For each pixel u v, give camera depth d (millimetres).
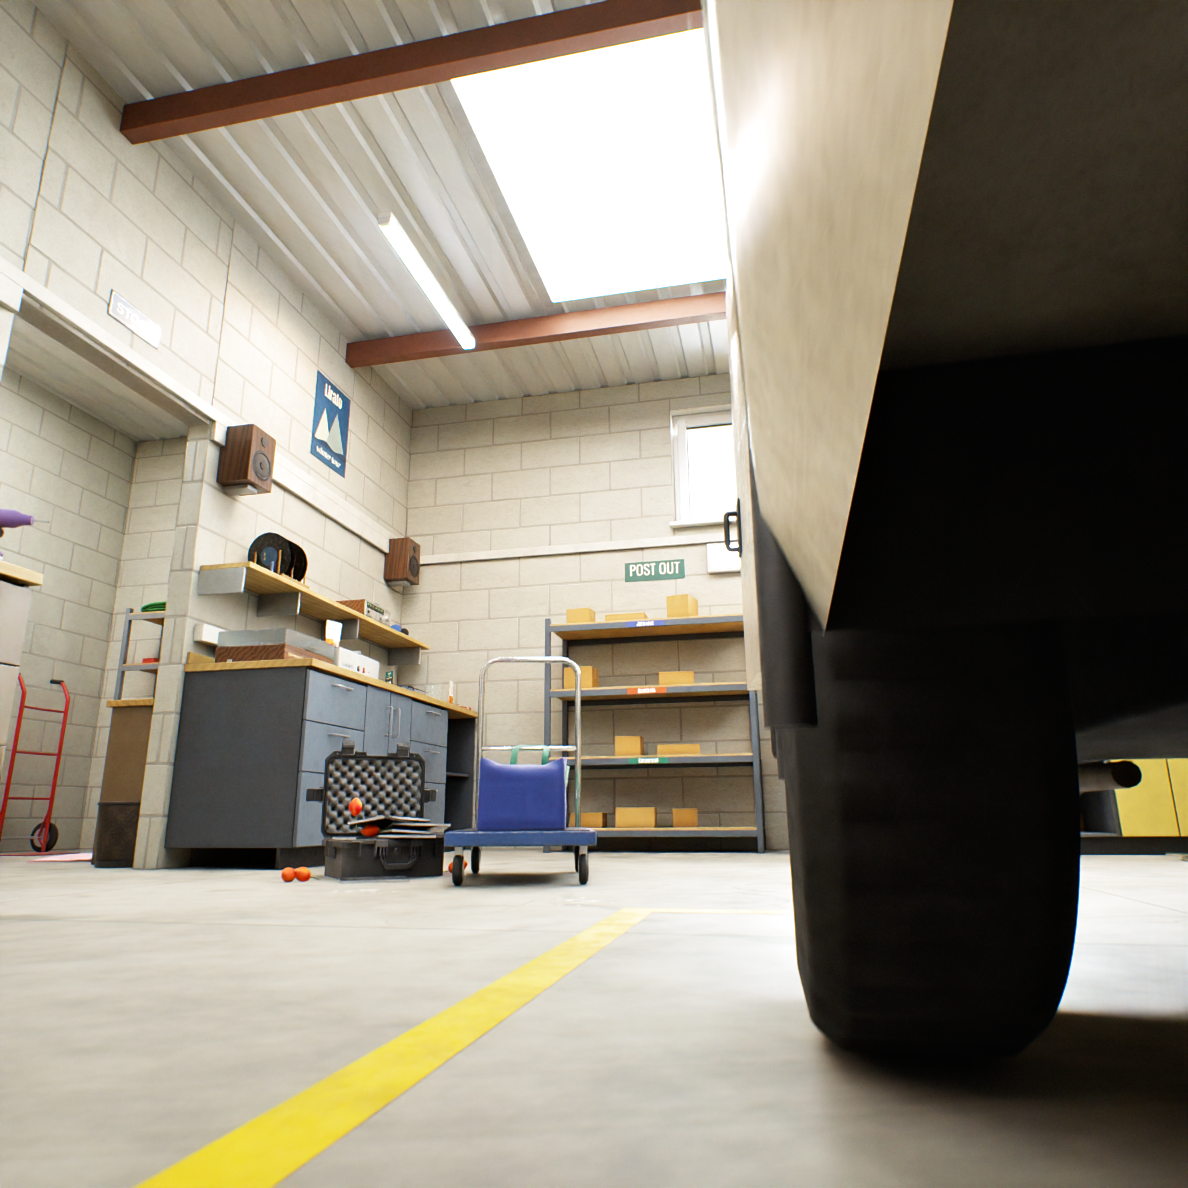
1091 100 376
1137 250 477
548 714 5236
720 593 5684
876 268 183
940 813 578
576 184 4238
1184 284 508
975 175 420
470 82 3645
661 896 2273
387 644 5779
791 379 301
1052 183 426
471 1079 702
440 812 5039
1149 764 4286
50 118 3330
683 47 3486
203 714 3797
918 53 130
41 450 6169
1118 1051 770
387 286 5090
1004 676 575
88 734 6421
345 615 4941
